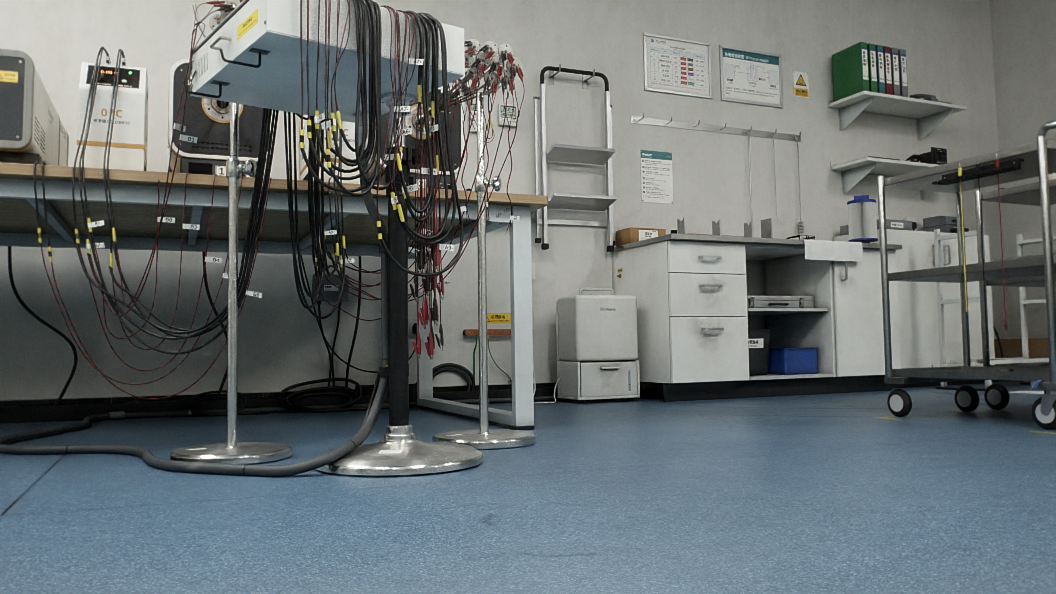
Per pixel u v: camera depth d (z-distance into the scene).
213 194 2.337
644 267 4.149
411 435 1.954
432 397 3.823
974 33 5.737
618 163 4.517
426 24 1.771
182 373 3.581
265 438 2.582
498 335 4.176
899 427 2.604
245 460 1.979
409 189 1.718
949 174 2.732
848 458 1.939
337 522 1.315
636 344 4.048
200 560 1.083
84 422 2.981
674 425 2.808
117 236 3.347
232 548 1.148
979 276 2.862
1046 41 5.431
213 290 3.653
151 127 3.593
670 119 4.670
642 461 1.955
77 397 3.410
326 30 1.630
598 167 4.466
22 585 0.968
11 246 3.266
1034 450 2.002
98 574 1.016
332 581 0.980
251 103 2.046
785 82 5.022
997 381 5.266
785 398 4.056
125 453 2.196
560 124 4.391
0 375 3.307
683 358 3.936
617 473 1.779
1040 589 0.892
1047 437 2.256
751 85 4.908
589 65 4.484
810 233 5.023
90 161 2.379
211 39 1.864
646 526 1.254
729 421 2.917
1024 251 5.573
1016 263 2.537
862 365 4.380
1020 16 5.603
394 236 1.977
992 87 5.774
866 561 1.027
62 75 3.465
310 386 3.794
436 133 1.792
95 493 1.604
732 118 4.844
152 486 1.683
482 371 2.368
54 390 3.381
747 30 4.932
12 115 2.278
